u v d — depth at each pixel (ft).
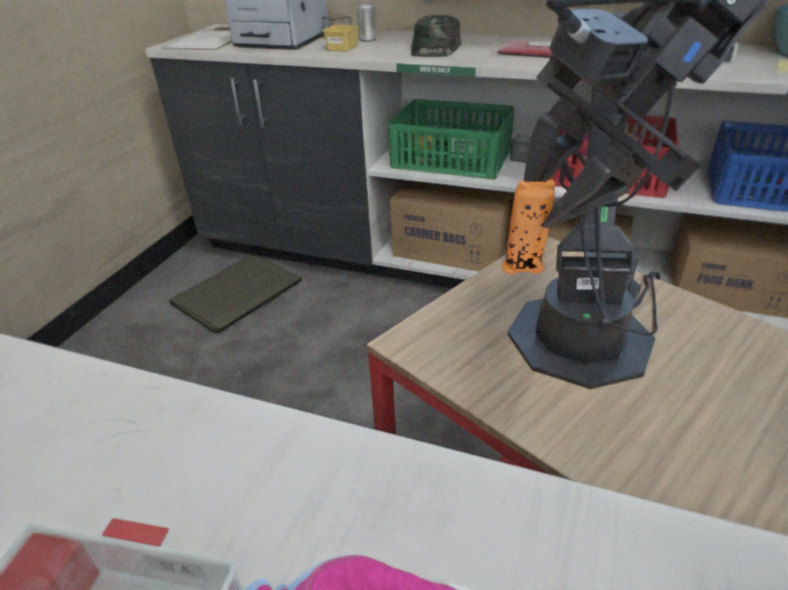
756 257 6.180
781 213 5.802
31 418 2.024
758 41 6.091
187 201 8.900
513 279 3.374
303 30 6.687
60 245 6.882
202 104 7.201
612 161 1.461
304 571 1.536
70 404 2.072
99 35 6.893
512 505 1.674
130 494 1.753
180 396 2.084
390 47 6.579
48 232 6.698
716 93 6.459
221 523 1.662
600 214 2.594
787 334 2.891
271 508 1.695
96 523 1.677
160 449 1.890
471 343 2.926
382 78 6.971
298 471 1.799
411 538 1.602
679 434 2.407
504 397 2.615
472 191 7.418
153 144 8.023
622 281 2.630
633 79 1.362
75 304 7.228
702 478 2.230
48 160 6.540
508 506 1.671
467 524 1.630
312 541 1.606
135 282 8.142
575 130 1.606
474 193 7.369
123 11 7.162
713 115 6.593
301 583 1.495
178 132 7.581
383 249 7.991
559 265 2.650
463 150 7.155
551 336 2.766
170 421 1.988
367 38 6.832
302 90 6.621
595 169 1.465
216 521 1.668
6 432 1.975
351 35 6.450
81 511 1.711
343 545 1.592
